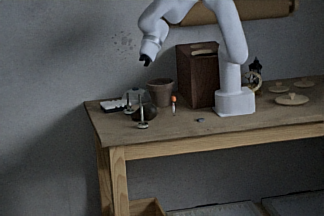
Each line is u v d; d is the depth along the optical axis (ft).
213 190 13.720
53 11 12.592
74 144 13.136
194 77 12.174
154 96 12.383
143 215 13.118
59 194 13.287
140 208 13.082
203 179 13.644
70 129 13.068
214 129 11.495
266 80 13.428
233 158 13.647
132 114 11.946
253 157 13.703
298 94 12.638
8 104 12.808
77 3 12.625
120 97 13.044
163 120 11.903
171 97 11.966
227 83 11.880
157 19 11.352
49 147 13.079
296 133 11.880
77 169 13.241
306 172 13.932
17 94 12.795
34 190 13.201
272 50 13.327
